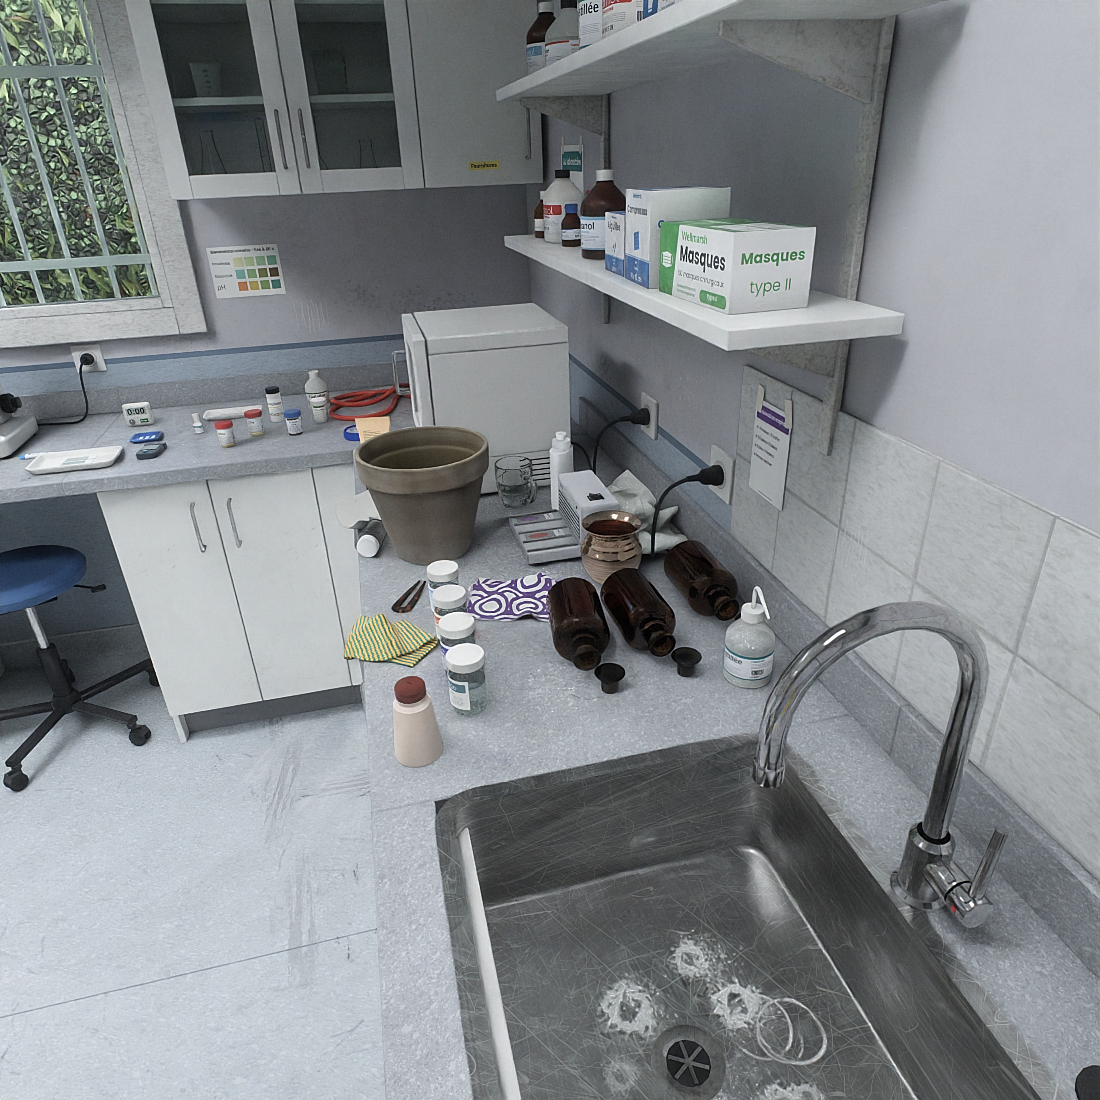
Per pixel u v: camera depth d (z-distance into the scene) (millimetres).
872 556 943
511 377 1622
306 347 2528
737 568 1295
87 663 2771
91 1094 1469
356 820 2060
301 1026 1571
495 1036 700
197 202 2278
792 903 983
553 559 1422
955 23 717
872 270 880
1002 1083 651
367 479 1350
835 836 865
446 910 775
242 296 2415
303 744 2339
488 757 974
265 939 1751
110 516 1995
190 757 2306
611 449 1903
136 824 2076
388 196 2393
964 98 719
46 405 2400
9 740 2406
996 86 683
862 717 994
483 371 1602
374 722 1043
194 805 2130
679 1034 842
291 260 2406
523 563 1438
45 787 2214
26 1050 1548
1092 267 618
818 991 880
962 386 771
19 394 2386
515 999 885
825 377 1001
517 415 1661
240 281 2396
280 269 2408
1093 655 658
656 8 898
